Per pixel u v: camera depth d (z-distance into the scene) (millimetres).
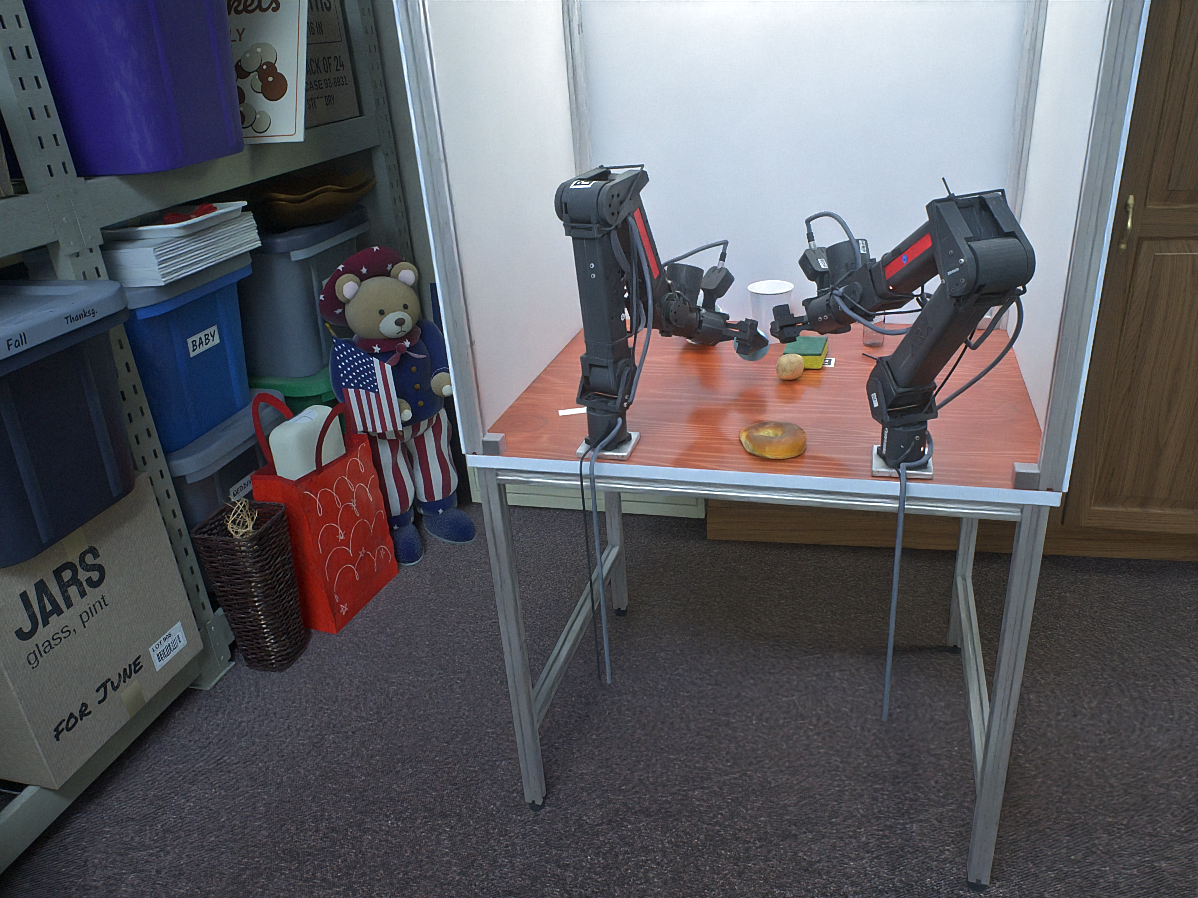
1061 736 1850
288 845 1742
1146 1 943
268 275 2394
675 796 1782
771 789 1780
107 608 1820
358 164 3063
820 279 1398
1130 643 2092
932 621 2219
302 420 2248
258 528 2218
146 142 1794
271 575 2120
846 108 1706
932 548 2494
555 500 2840
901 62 1648
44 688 1685
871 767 1812
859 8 1630
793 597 2350
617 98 1816
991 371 1587
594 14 1759
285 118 2201
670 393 1603
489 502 1483
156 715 2028
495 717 2023
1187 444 2145
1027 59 1566
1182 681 1968
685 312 1463
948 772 1786
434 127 1217
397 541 2631
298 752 1969
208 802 1857
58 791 1782
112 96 1742
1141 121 1887
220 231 2076
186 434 2155
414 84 1199
